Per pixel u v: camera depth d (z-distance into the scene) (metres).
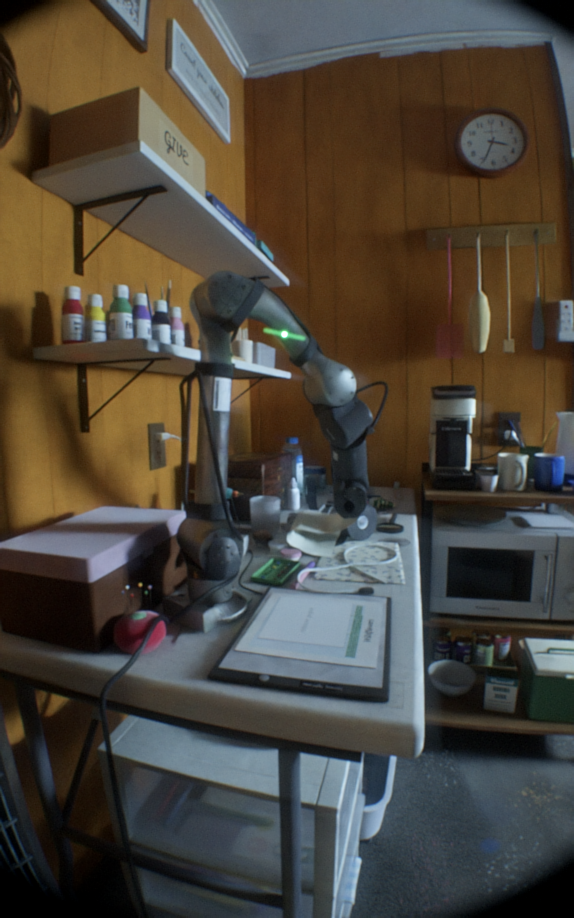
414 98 1.420
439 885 0.803
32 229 0.689
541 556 1.118
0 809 0.423
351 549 0.909
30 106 0.653
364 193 1.506
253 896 0.492
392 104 1.443
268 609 0.634
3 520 0.654
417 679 0.472
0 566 0.556
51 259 0.735
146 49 0.920
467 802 1.036
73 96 0.746
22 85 0.628
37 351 0.700
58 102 0.712
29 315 0.696
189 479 1.240
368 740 0.406
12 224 0.649
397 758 1.218
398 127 1.447
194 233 0.956
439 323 1.485
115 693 0.487
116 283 0.915
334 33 1.378
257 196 1.614
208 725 0.472
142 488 1.020
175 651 0.538
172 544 0.709
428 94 1.405
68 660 0.513
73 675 0.503
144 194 0.751
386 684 0.455
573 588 1.095
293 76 1.525
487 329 1.394
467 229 1.412
